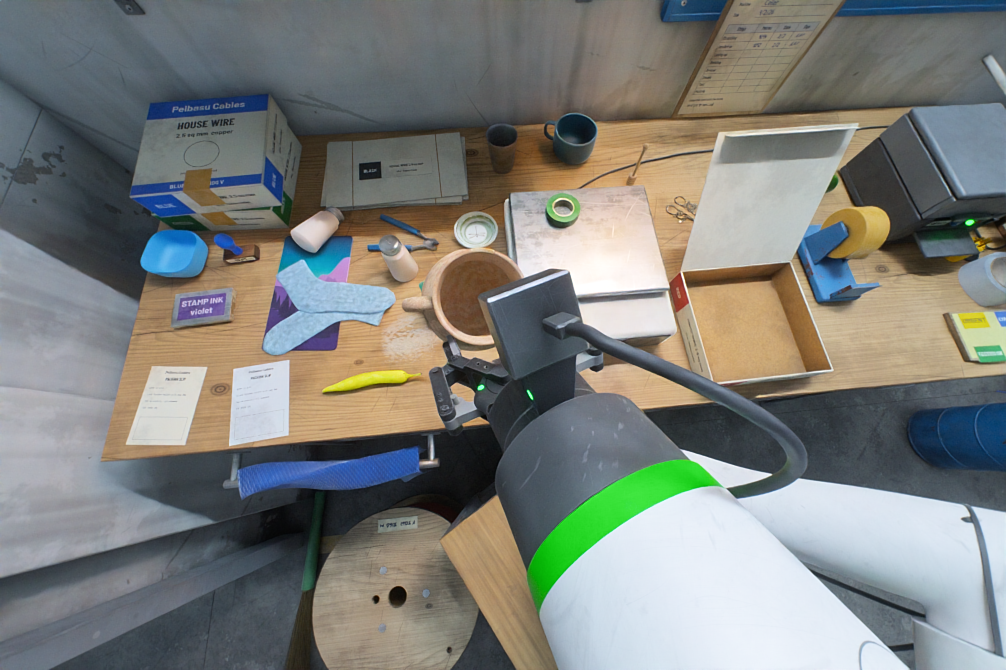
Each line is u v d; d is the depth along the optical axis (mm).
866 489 386
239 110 692
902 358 703
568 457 151
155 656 1207
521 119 848
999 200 645
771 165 573
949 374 696
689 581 105
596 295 611
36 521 572
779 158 568
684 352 693
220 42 638
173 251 718
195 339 671
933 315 734
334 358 668
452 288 386
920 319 731
